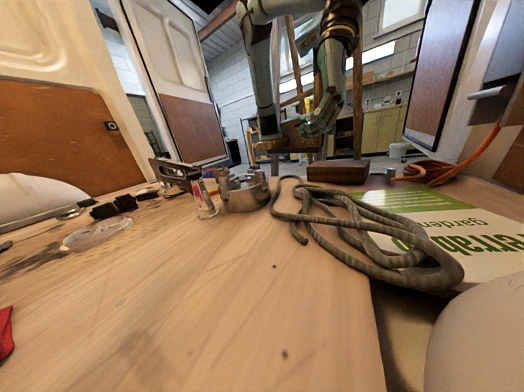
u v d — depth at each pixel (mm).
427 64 655
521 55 165
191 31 1335
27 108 614
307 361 92
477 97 206
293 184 410
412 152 2637
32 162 624
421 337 115
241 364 96
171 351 109
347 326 104
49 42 649
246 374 91
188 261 195
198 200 298
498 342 52
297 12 323
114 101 820
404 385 96
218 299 139
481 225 165
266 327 112
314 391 81
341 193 264
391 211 218
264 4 363
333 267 149
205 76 1473
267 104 709
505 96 206
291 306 123
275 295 133
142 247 246
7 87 577
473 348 59
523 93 166
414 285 114
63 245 289
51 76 659
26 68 606
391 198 252
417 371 101
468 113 273
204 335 114
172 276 176
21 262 271
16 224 470
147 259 214
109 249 259
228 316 124
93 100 775
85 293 175
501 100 209
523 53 163
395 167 2117
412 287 115
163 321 129
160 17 1094
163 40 1125
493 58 196
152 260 210
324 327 106
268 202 327
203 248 215
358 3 221
